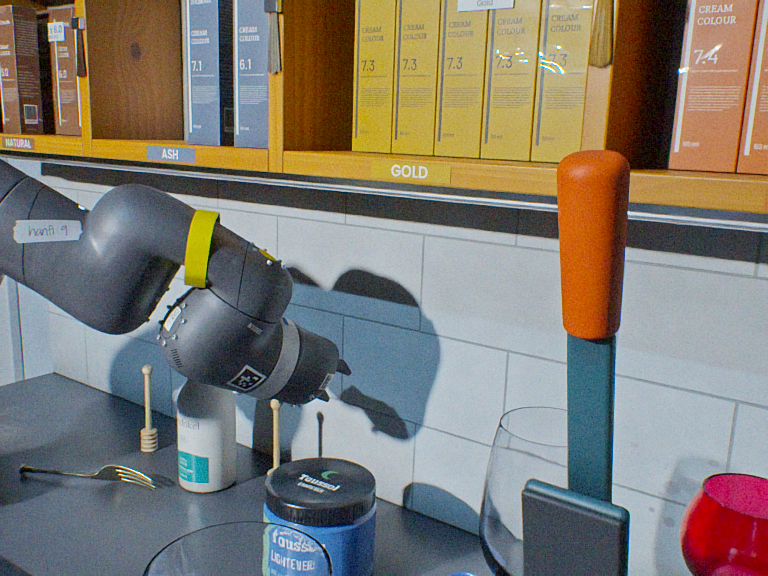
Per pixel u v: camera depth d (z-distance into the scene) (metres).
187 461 0.810
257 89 0.677
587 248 0.304
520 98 0.577
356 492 0.636
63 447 0.919
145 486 0.825
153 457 0.900
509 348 0.694
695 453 0.607
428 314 0.742
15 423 0.986
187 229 0.576
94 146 0.815
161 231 0.569
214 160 0.705
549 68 0.560
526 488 0.361
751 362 0.571
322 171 0.628
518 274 0.676
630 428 0.636
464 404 0.733
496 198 0.564
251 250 0.604
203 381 0.611
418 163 0.570
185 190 0.931
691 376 0.599
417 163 0.571
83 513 0.767
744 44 0.481
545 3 0.554
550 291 0.660
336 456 0.848
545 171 0.511
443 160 0.559
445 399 0.746
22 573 0.662
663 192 0.467
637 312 0.617
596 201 0.294
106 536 0.726
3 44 0.917
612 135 0.491
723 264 0.572
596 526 0.339
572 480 0.366
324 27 0.672
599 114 0.483
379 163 0.592
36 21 0.919
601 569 0.347
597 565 0.347
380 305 0.776
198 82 0.719
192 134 0.736
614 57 0.473
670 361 0.607
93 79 0.808
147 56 0.858
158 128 0.886
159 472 0.862
